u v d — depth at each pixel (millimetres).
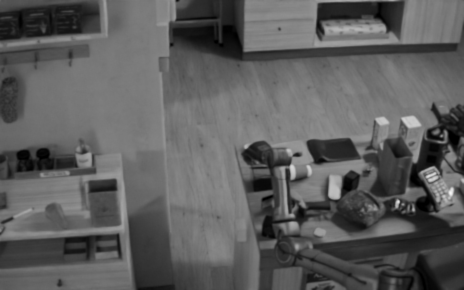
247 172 2793
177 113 4729
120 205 2621
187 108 4778
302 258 2224
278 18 5056
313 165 2831
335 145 2932
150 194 3040
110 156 2859
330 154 2881
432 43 5423
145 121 2803
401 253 2579
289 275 2563
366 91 4975
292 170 2714
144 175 2971
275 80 5076
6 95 2537
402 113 4758
